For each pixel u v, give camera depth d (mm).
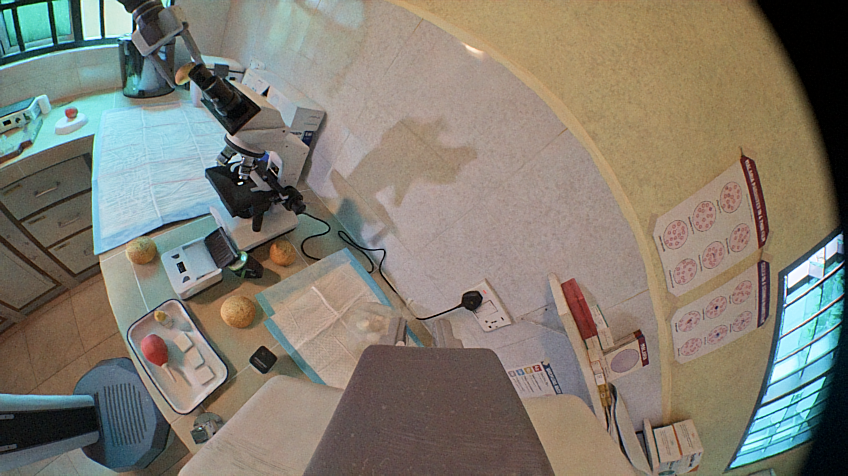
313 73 447
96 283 622
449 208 445
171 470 497
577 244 286
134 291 266
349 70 390
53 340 345
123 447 330
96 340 533
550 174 271
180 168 431
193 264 328
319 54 399
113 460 274
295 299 470
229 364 327
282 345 396
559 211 289
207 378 285
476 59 236
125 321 235
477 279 480
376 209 578
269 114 212
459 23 208
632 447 166
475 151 344
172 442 548
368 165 520
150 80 385
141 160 354
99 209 250
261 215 367
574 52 127
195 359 288
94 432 263
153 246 307
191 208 411
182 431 219
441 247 507
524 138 271
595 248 261
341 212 669
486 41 207
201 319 333
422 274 585
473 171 369
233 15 432
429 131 379
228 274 407
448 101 319
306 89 493
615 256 235
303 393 53
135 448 361
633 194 175
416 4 216
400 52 303
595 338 247
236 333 363
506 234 385
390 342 101
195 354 292
